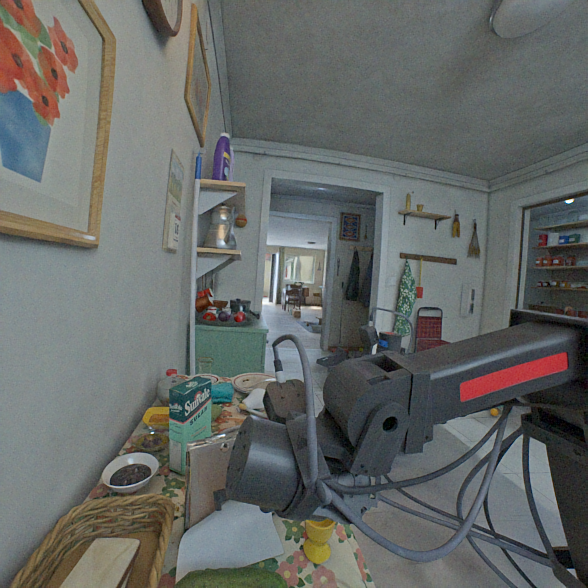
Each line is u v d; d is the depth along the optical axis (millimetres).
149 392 810
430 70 1495
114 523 381
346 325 4658
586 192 2150
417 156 2610
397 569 421
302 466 186
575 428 275
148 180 692
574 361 236
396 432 192
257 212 2648
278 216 4456
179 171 973
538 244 3877
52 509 386
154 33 623
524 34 1203
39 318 337
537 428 287
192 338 1210
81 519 372
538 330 252
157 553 320
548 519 544
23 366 316
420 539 473
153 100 657
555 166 2323
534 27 1171
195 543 371
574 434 266
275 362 331
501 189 2846
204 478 387
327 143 2553
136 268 668
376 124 2131
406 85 1637
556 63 1418
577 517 286
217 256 1477
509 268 2710
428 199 2903
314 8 1194
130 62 520
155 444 591
